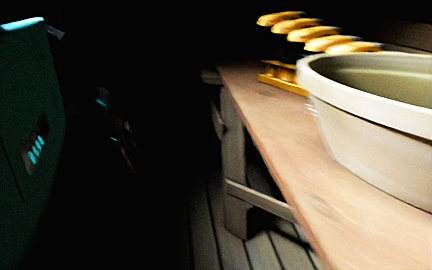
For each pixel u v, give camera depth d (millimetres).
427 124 190
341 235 223
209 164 908
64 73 2072
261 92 496
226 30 2838
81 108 427
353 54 309
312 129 362
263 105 450
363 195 253
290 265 559
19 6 2292
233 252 610
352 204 247
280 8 2003
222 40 2472
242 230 630
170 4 3026
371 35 492
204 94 1446
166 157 998
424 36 396
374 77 299
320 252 223
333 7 1571
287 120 394
